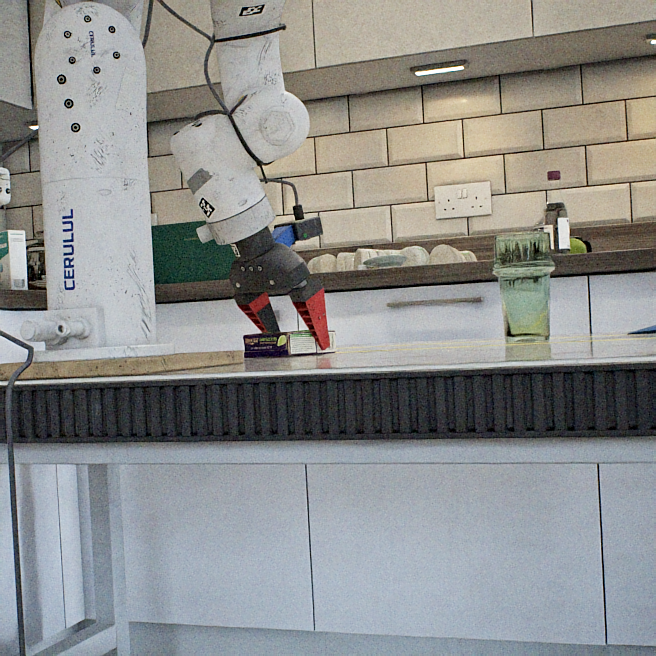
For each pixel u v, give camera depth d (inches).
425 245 102.31
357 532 81.22
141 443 30.20
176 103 104.43
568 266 74.44
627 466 74.18
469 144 101.01
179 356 32.60
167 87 95.39
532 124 98.90
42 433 29.63
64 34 32.71
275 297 83.19
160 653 90.29
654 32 87.24
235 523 84.79
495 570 77.57
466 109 101.04
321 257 92.76
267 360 39.93
